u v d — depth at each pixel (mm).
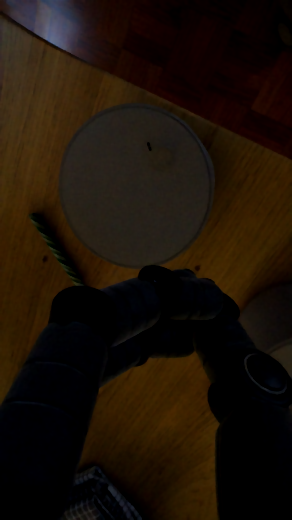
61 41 1018
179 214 231
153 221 238
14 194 393
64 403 76
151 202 234
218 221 338
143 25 945
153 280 131
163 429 456
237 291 358
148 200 234
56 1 990
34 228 401
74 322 98
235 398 121
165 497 501
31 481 62
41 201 386
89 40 996
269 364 123
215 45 914
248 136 966
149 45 956
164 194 229
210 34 909
